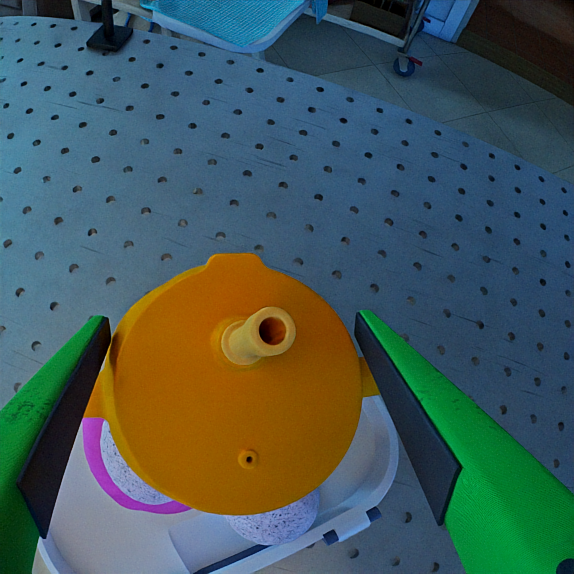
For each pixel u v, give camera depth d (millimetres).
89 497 286
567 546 55
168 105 653
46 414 89
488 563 64
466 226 654
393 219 636
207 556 290
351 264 596
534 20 2607
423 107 1936
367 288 586
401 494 491
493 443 83
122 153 607
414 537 473
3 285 507
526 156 1943
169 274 550
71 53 673
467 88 2060
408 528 477
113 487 263
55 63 659
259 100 684
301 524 252
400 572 455
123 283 536
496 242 653
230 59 713
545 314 619
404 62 1915
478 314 599
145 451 121
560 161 1987
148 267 549
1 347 479
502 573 59
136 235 563
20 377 471
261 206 608
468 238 646
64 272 528
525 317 611
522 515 64
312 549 454
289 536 251
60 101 628
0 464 71
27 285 513
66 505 280
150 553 279
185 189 600
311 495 258
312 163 651
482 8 2480
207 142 636
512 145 1953
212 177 614
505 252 649
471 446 82
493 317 602
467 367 566
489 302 610
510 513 65
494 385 563
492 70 2177
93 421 271
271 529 244
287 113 682
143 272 545
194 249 568
